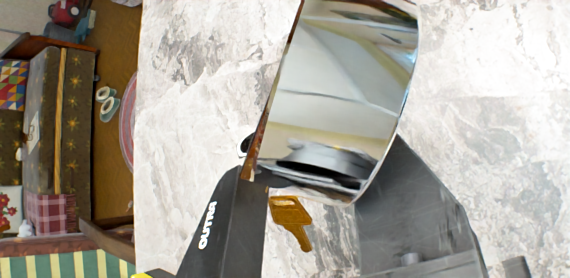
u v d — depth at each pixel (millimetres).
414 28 72
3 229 941
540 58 229
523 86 237
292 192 92
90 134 2258
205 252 139
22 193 2051
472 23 261
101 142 2140
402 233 90
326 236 335
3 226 945
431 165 279
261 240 154
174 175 482
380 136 71
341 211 327
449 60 273
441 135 275
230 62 425
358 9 72
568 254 209
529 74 234
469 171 260
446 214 85
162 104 508
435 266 73
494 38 251
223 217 146
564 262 210
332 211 332
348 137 72
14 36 2312
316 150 75
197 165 452
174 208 480
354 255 316
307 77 69
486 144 253
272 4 390
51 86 1895
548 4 224
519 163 237
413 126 290
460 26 267
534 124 231
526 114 235
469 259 68
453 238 80
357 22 70
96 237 942
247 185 163
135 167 548
